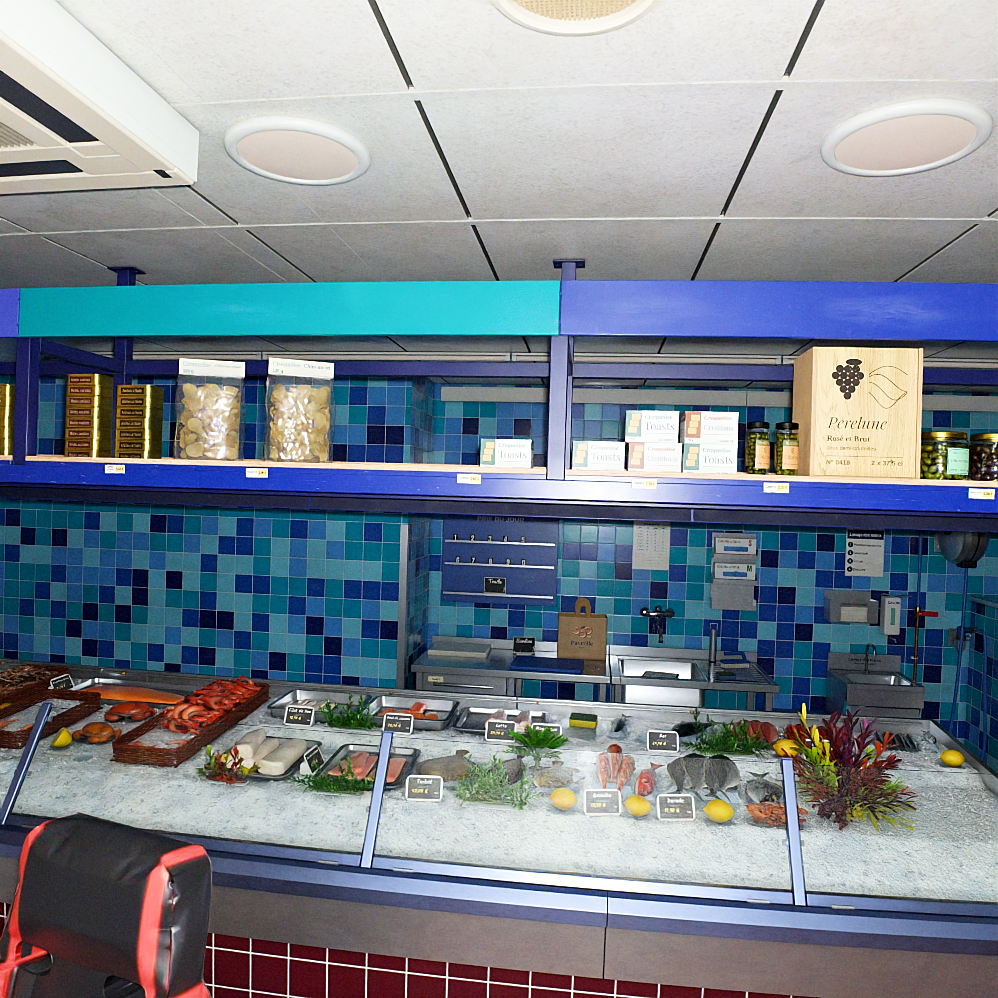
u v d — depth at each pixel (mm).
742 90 1178
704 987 1666
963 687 4304
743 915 1660
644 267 2152
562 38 1062
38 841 1202
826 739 2497
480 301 1712
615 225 1820
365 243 2013
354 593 4155
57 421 4383
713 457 1696
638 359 3470
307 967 1798
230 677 2930
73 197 1711
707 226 1803
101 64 1085
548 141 1389
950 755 2282
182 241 2026
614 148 1408
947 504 1599
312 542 4184
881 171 1431
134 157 1249
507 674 4071
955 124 1230
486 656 4395
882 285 1601
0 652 4440
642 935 1683
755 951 1652
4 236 1988
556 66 1136
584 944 1700
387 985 1772
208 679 2927
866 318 1606
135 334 1821
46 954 1231
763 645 4449
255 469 1796
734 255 2013
